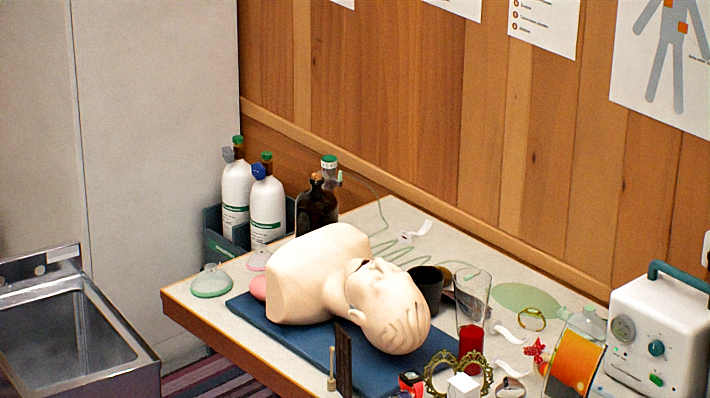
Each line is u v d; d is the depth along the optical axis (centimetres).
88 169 417.0
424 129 389.6
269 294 338.8
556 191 359.7
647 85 328.0
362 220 391.2
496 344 340.8
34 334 363.0
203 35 427.6
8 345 360.3
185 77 428.6
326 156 404.5
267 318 345.1
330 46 408.9
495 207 378.0
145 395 336.4
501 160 371.3
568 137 351.2
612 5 328.9
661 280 324.5
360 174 414.9
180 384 453.9
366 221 390.8
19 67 422.8
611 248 351.6
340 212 428.7
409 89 389.3
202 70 431.9
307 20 413.1
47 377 370.1
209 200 452.0
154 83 421.8
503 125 366.9
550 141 356.1
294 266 335.3
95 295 360.8
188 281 363.2
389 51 390.7
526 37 351.4
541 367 325.9
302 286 335.5
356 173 417.4
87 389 326.9
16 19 415.4
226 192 438.6
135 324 449.7
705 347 312.5
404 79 389.6
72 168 417.1
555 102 351.0
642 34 324.7
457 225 390.4
